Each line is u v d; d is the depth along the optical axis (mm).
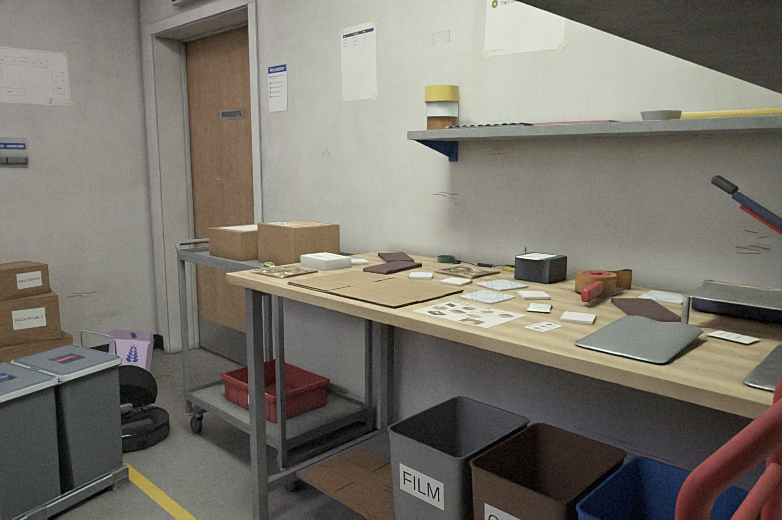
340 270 2019
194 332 4112
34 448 2081
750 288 1404
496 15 2024
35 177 3482
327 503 2262
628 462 1513
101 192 3754
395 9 2328
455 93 1998
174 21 3469
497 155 2083
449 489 1566
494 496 1463
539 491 1753
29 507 2088
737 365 1086
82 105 3618
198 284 4064
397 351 2530
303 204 2857
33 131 3448
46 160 3513
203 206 3904
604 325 1349
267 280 1844
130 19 3759
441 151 2162
